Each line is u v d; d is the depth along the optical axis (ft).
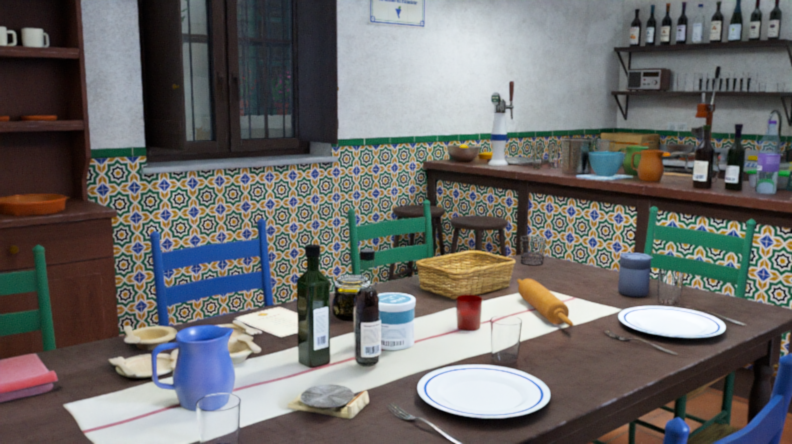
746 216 10.520
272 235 13.394
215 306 12.846
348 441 4.155
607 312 6.660
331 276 14.399
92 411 4.509
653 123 19.163
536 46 17.417
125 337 5.879
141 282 11.916
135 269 11.821
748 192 10.797
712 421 8.007
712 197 10.706
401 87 14.913
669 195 11.224
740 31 16.763
